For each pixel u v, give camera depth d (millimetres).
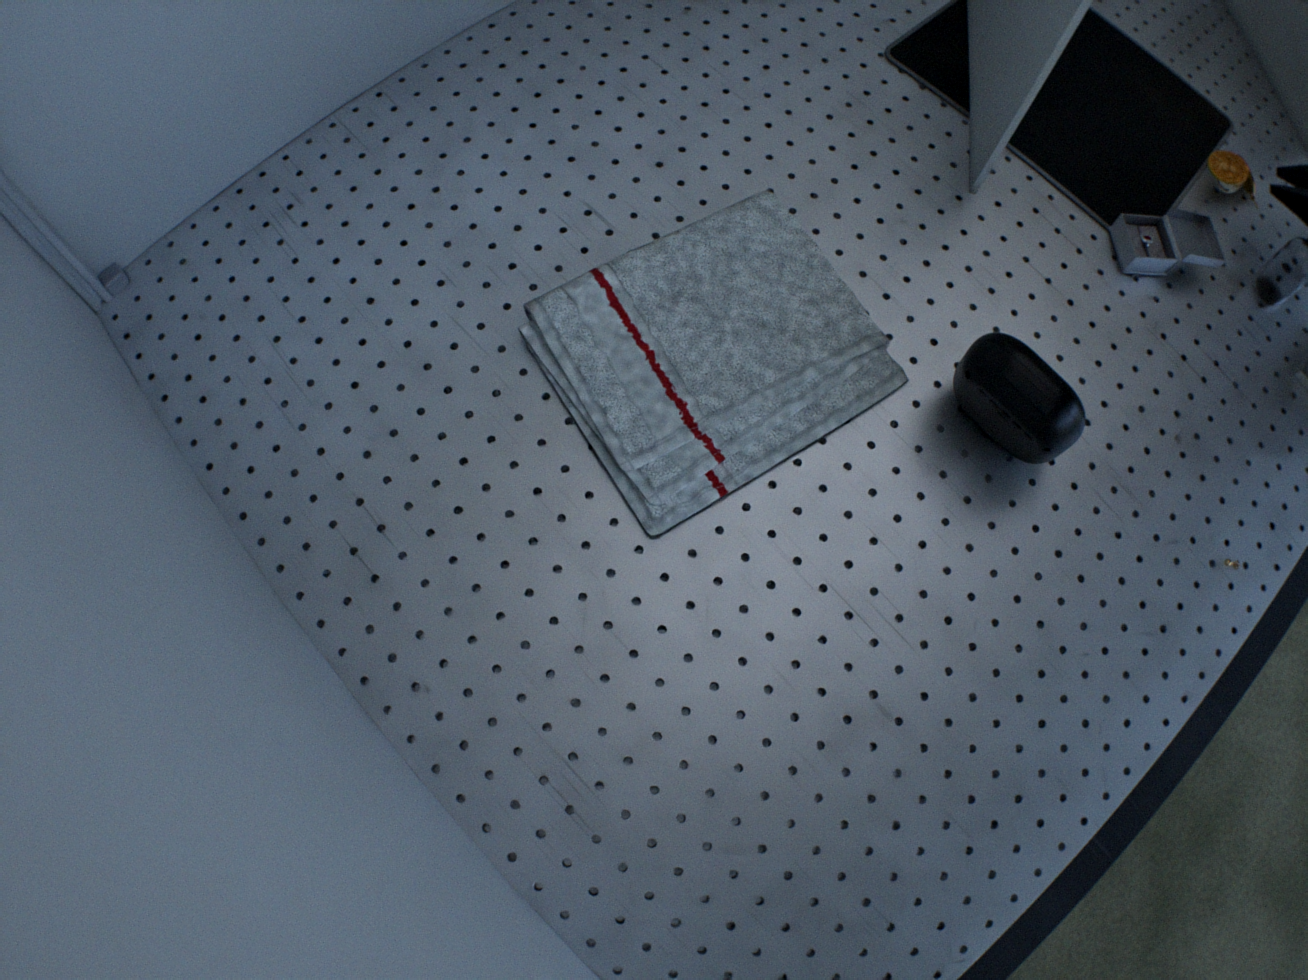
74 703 217
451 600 626
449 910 399
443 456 656
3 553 235
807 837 583
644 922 565
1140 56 798
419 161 732
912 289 704
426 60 768
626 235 712
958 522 648
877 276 706
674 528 644
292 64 668
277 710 408
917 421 671
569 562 635
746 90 760
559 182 726
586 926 564
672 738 602
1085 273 715
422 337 683
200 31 571
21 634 213
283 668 481
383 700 605
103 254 670
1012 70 645
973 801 592
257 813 287
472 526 641
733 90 760
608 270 681
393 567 632
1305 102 758
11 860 140
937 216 726
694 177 730
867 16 795
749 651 620
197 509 568
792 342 669
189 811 238
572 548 638
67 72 508
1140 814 589
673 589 631
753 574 635
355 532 638
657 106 752
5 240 502
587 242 709
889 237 717
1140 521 651
